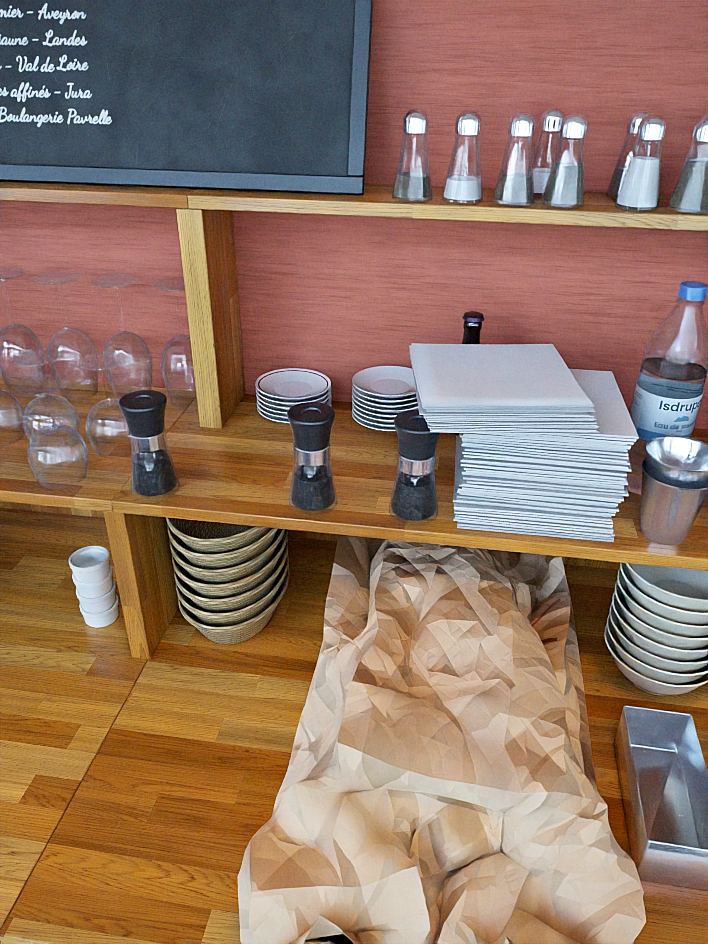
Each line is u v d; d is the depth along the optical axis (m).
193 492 0.991
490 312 1.131
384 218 1.085
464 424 0.831
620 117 0.974
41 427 1.149
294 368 1.217
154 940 0.769
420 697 0.785
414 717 0.737
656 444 0.898
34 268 1.210
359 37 0.924
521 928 0.627
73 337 1.263
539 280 1.095
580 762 0.888
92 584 1.125
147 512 0.970
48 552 1.341
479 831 0.709
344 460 1.069
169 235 1.148
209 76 0.966
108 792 0.918
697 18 0.908
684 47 0.925
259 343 1.216
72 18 0.972
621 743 0.944
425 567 1.024
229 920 0.787
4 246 1.199
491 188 1.042
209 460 1.065
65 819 0.886
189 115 0.983
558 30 0.936
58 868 0.834
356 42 0.926
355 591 1.039
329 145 0.967
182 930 0.778
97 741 0.984
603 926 0.629
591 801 0.688
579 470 0.865
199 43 0.958
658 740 0.973
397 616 0.924
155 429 0.933
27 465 1.048
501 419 0.828
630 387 1.156
